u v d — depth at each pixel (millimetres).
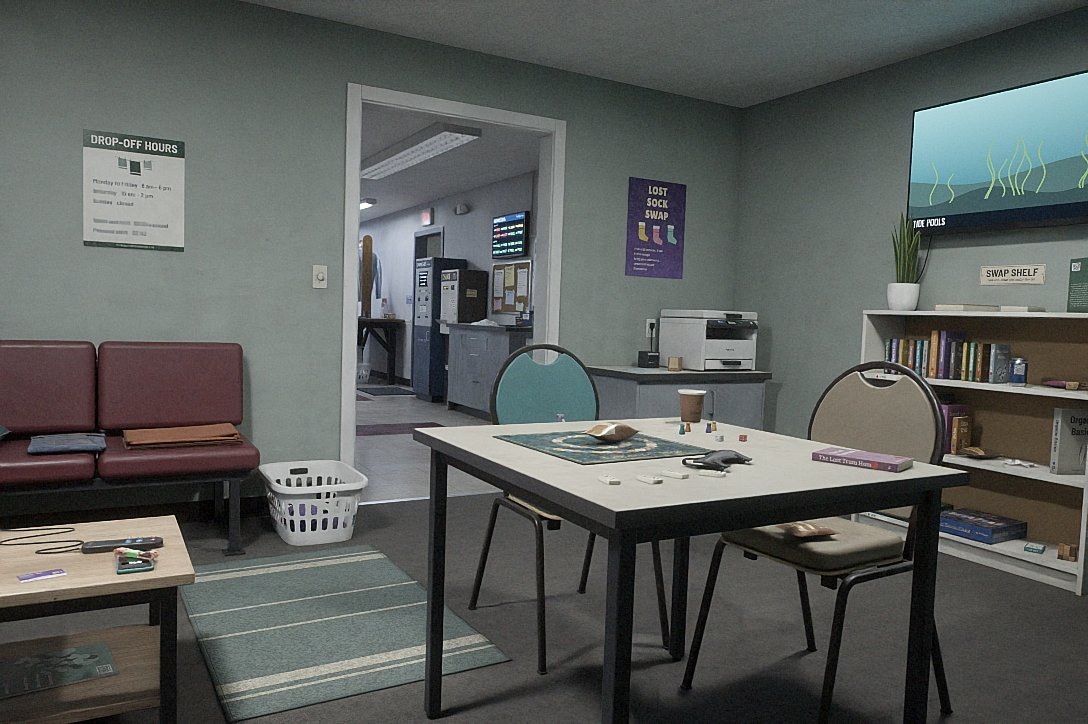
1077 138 3329
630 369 4552
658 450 1759
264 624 2548
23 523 3390
